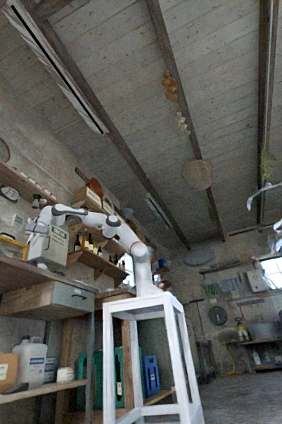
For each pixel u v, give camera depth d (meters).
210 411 1.683
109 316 1.230
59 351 1.781
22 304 1.363
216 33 2.038
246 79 2.416
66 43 1.991
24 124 2.237
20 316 1.478
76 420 1.473
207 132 2.949
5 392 0.984
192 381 1.314
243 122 2.874
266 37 1.957
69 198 2.573
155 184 3.732
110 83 2.313
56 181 2.408
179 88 2.240
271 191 4.234
